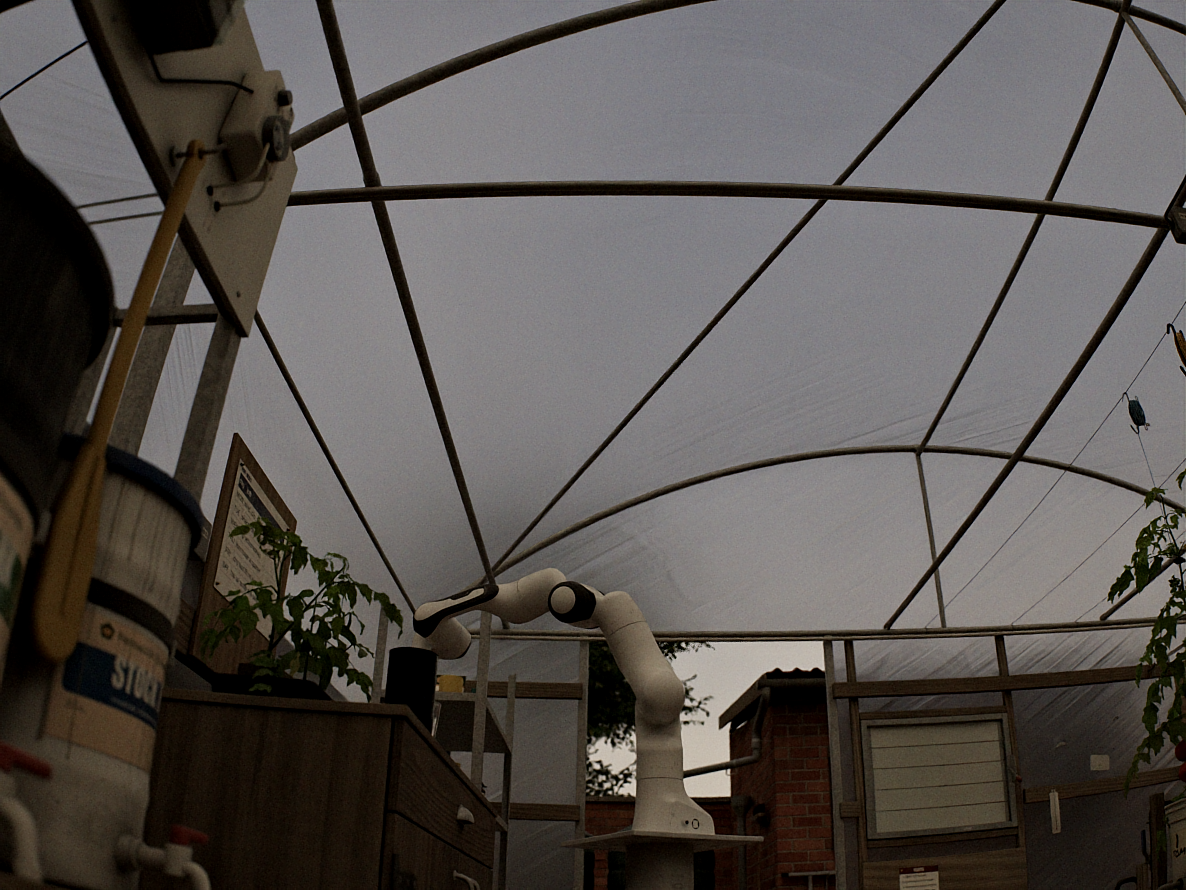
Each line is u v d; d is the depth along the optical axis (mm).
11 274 606
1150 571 2337
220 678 1453
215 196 1233
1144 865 2592
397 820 1301
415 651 1764
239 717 1372
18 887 604
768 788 6547
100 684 840
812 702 6566
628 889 1911
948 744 4216
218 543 2040
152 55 961
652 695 2040
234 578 2126
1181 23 2381
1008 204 1879
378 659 3267
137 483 944
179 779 1322
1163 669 2075
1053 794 3981
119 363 912
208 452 1274
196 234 1180
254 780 1322
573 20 2262
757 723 6470
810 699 6562
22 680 779
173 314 1384
